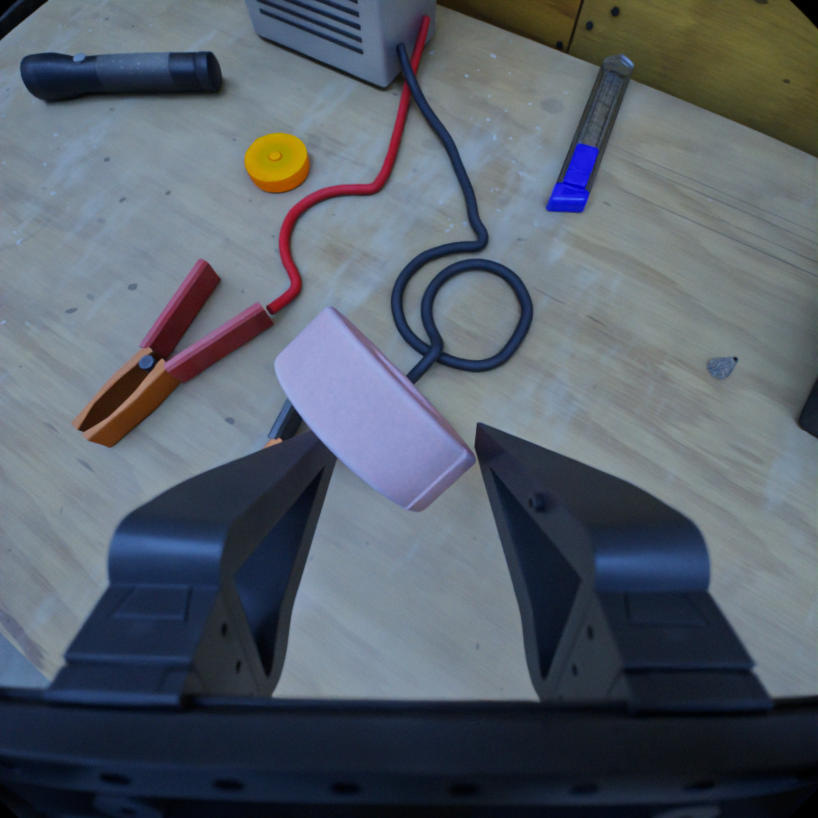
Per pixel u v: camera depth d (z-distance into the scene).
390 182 0.342
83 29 0.416
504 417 0.281
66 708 0.056
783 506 0.258
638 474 0.267
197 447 0.281
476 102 0.365
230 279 0.319
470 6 0.405
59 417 0.291
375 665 0.240
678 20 0.328
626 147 0.345
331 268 0.319
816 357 0.286
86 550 0.264
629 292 0.305
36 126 0.376
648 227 0.321
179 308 0.291
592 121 0.346
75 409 0.292
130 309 0.315
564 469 0.098
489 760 0.052
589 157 0.324
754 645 0.236
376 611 0.248
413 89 0.347
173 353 0.303
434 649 0.241
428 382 0.290
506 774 0.051
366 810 0.066
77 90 0.371
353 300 0.310
